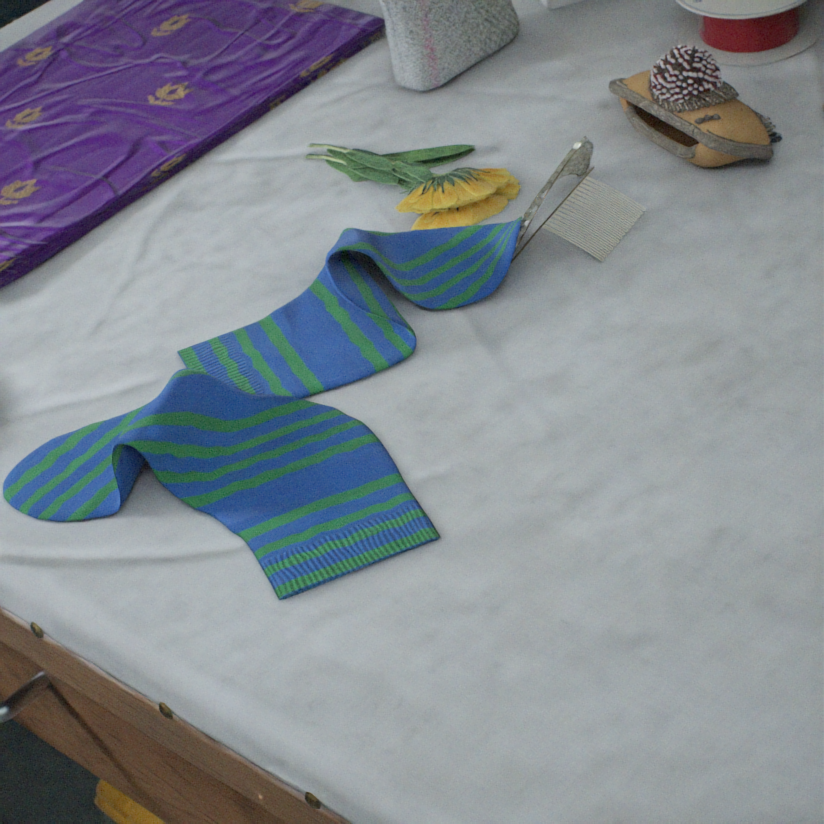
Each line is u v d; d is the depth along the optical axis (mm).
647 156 1009
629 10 1135
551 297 926
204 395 878
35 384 937
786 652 729
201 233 1017
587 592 771
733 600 755
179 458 855
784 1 1054
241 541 826
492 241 961
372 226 997
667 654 738
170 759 898
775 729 701
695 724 709
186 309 966
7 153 1102
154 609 802
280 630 781
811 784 679
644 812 681
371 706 742
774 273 914
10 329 977
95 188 1057
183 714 779
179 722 796
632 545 787
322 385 897
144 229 1029
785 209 953
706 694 719
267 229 1010
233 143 1084
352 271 940
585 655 745
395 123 1074
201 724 772
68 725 963
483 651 755
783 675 720
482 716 729
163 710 787
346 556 805
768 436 826
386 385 894
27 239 1021
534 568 786
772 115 1022
